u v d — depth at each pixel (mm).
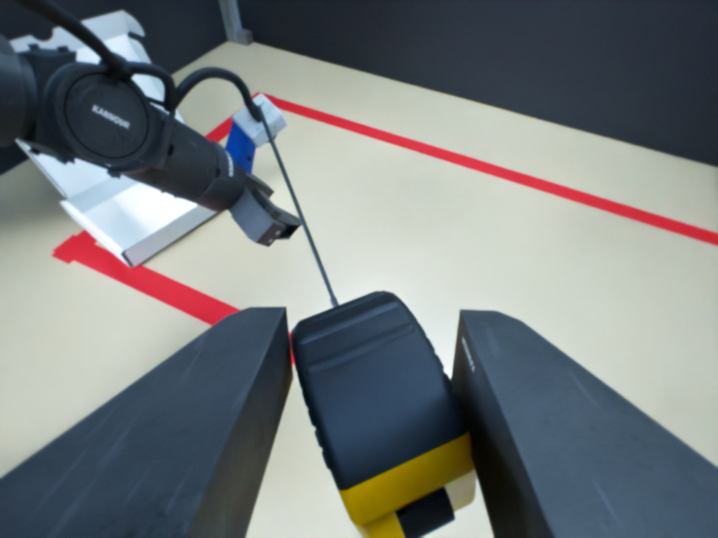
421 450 84
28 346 425
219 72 262
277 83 813
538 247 562
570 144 733
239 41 911
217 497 57
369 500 83
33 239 518
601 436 62
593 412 67
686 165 712
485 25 700
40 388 398
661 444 61
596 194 645
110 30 510
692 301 516
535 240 570
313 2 798
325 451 83
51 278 482
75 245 516
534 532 53
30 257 500
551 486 54
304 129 714
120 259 506
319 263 143
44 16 149
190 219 526
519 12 664
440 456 85
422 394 86
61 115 203
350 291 495
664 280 536
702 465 57
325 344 96
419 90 829
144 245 487
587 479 55
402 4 731
